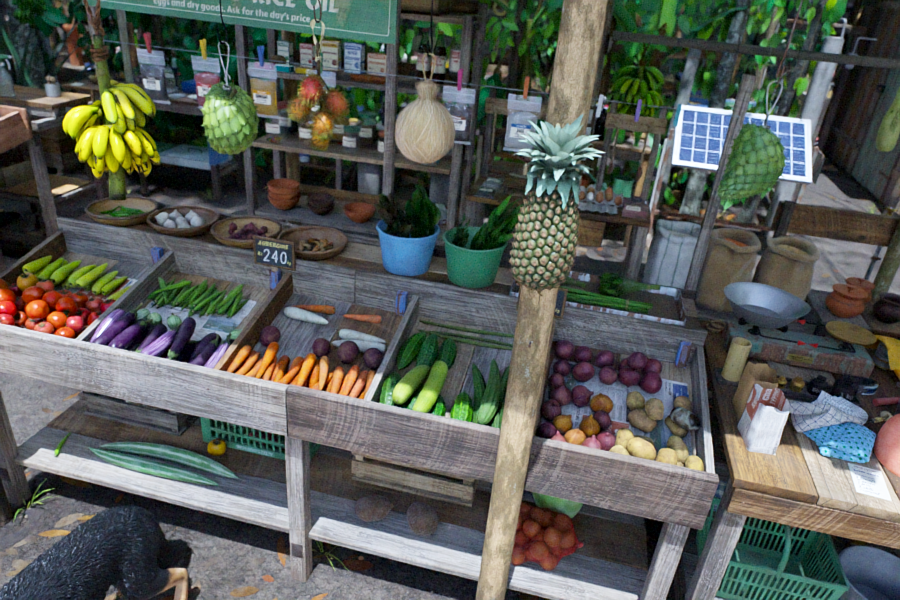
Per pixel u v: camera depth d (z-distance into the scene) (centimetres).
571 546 202.3
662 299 218.9
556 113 121.4
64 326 199.4
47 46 629.9
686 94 525.0
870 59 317.3
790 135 486.4
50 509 235.6
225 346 194.8
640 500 165.5
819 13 485.9
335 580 218.2
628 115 338.1
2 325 195.0
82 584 156.9
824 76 494.6
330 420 178.3
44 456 231.3
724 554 169.6
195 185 560.7
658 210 524.5
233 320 215.0
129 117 142.8
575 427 183.3
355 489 228.8
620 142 477.4
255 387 179.5
